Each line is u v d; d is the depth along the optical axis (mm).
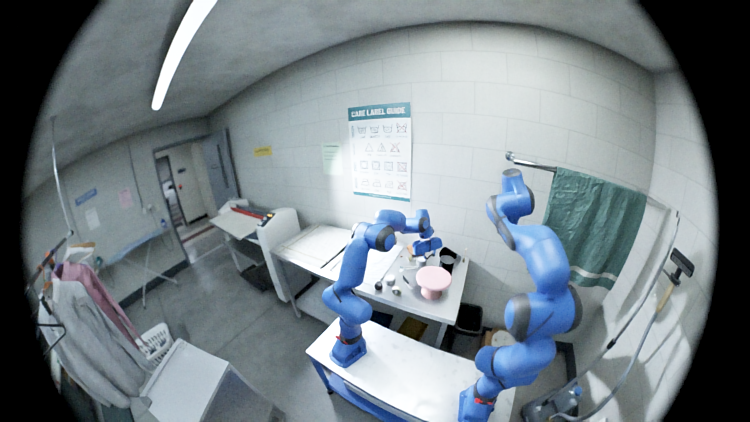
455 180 1251
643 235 515
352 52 1181
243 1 448
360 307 797
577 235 690
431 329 1562
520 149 957
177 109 1613
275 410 961
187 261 2753
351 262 804
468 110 1025
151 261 2128
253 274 2653
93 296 360
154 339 1242
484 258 1350
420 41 950
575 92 613
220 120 2400
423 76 1058
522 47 672
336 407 1166
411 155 1333
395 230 965
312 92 1487
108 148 1167
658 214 365
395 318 1706
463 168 1192
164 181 6832
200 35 557
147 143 1774
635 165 496
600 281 670
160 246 2274
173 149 3671
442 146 1203
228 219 2052
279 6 584
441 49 921
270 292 2333
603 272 648
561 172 661
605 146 617
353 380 827
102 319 327
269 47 1030
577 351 980
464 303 1559
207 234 3917
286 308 2105
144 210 1927
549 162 884
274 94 1692
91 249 463
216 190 2944
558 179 679
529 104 816
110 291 1374
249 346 1611
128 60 323
